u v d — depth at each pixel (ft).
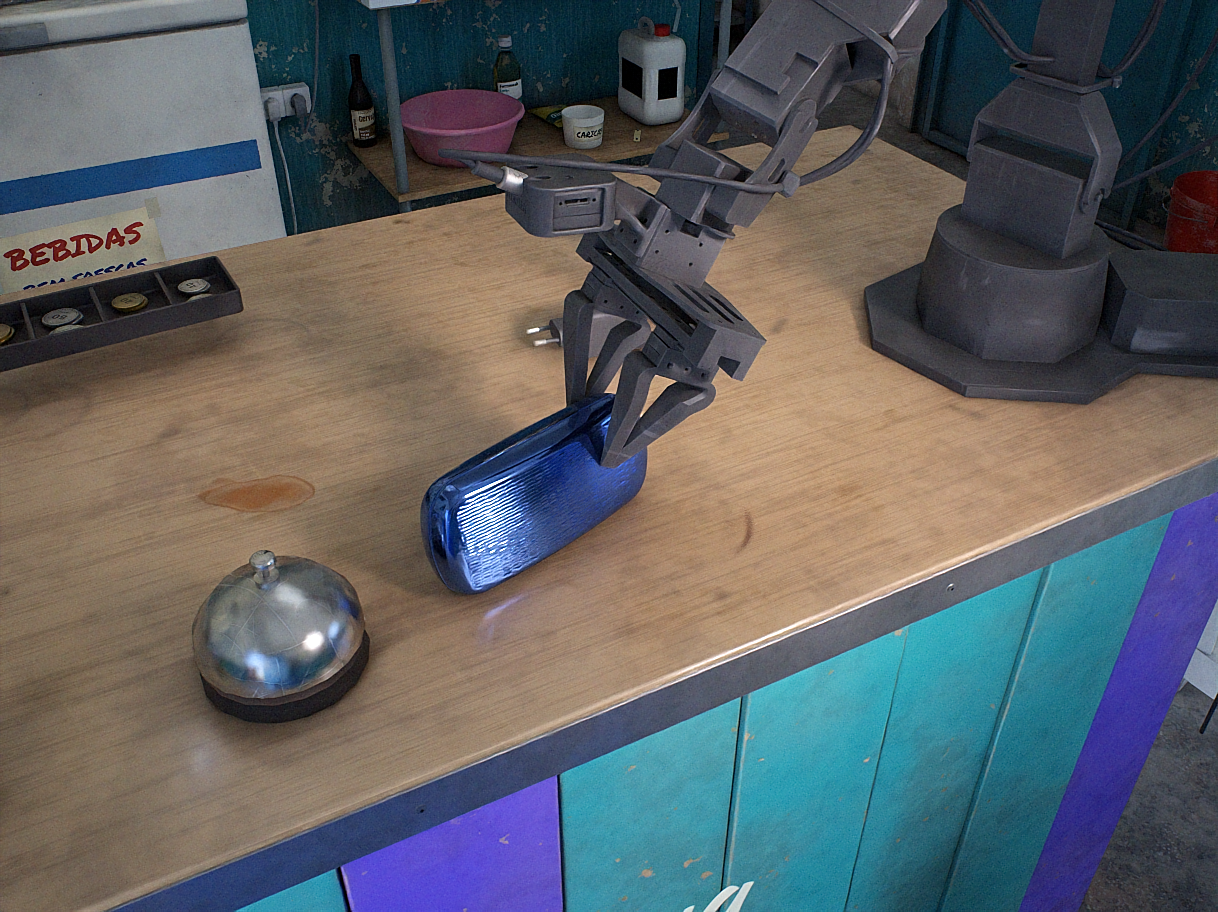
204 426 2.436
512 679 1.831
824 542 2.117
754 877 2.553
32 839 1.576
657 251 1.903
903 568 2.056
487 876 2.039
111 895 1.504
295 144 9.091
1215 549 2.857
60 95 6.399
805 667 2.011
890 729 2.517
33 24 6.133
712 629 1.926
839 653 2.042
